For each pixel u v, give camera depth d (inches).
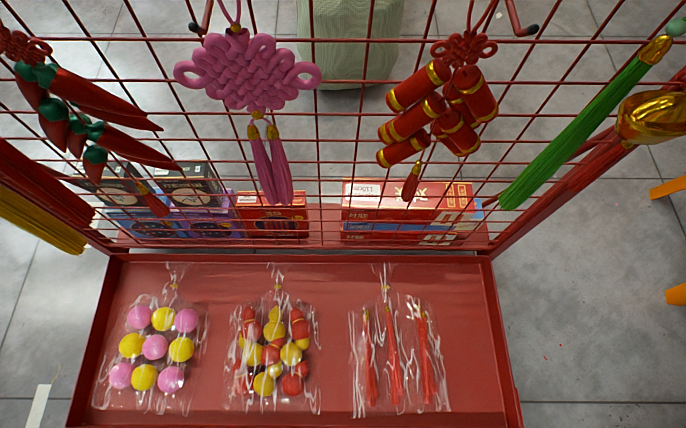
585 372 35.66
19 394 34.80
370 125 47.87
